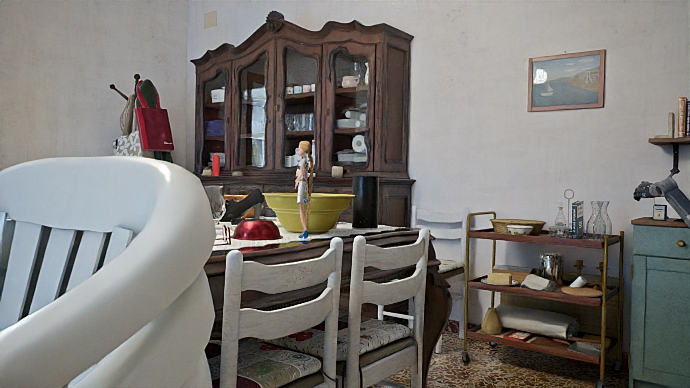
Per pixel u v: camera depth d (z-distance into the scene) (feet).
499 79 10.988
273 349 5.028
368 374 5.181
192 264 1.254
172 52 16.724
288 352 4.976
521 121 10.721
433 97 11.894
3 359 0.940
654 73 9.323
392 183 11.475
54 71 13.936
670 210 9.190
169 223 1.294
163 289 1.172
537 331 9.362
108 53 15.079
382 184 11.215
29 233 1.920
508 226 9.212
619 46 9.651
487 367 9.441
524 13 10.673
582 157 10.036
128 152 14.193
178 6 16.849
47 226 1.970
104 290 1.101
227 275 3.747
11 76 13.137
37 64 13.603
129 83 15.609
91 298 1.082
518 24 10.747
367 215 6.569
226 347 3.765
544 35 10.442
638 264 8.398
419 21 12.095
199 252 1.290
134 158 1.658
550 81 10.344
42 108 13.727
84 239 1.698
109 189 1.669
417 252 5.620
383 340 5.549
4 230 2.010
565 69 10.176
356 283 4.931
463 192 11.476
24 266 1.887
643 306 8.359
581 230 9.104
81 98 14.512
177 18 16.833
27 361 0.952
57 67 13.993
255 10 15.266
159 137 14.261
